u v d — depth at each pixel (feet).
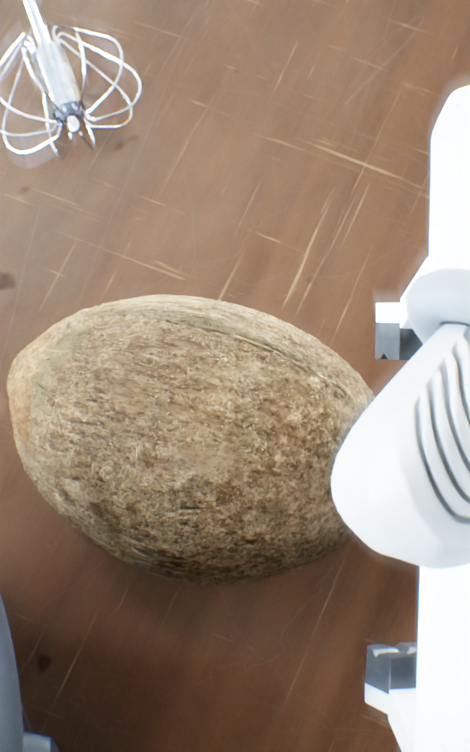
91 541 2.035
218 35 2.375
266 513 1.765
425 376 0.885
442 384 0.872
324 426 1.771
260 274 2.201
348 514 0.892
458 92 1.199
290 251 2.217
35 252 2.215
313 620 1.991
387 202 2.252
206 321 1.821
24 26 2.381
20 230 2.230
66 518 1.907
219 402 1.756
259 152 2.286
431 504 0.854
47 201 2.250
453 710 1.185
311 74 2.345
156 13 2.392
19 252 2.215
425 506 0.852
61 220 2.237
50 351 1.881
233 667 1.965
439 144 1.227
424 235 2.229
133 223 2.235
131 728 1.932
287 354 1.796
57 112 2.174
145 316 1.842
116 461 1.784
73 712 1.940
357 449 0.886
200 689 1.953
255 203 2.250
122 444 1.778
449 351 0.890
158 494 1.772
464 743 1.169
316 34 2.376
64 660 1.968
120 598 2.003
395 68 2.350
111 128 2.215
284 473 1.756
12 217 2.239
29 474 1.947
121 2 2.400
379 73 2.346
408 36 2.375
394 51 2.363
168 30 2.378
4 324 2.167
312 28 2.381
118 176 2.268
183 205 2.248
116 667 1.965
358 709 1.943
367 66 2.351
